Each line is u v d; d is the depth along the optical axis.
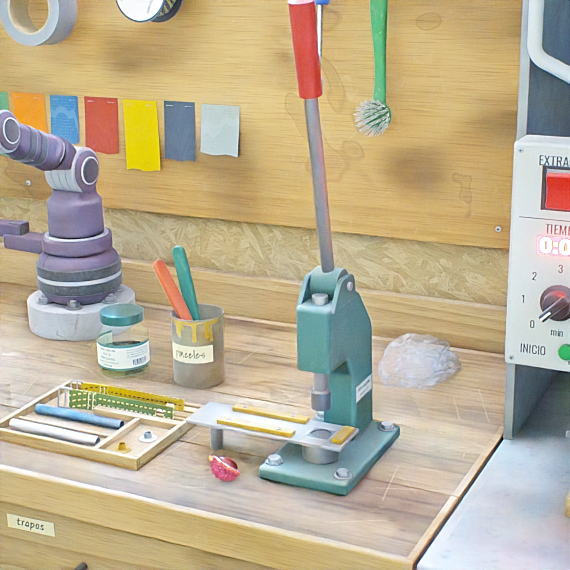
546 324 1.304
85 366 1.683
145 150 1.870
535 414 1.493
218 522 1.249
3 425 1.465
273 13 1.706
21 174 1.999
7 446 1.429
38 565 1.407
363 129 1.695
